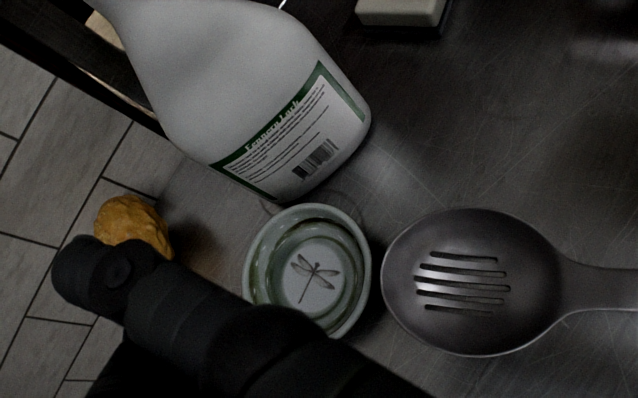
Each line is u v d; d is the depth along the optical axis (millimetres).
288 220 293
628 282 168
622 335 184
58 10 278
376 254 271
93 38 306
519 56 264
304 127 256
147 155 382
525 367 204
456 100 278
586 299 177
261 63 214
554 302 191
